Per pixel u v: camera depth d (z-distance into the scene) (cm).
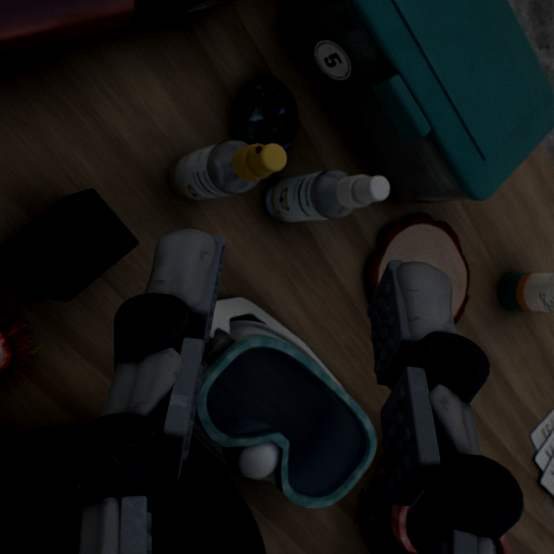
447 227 60.2
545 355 68.8
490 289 64.3
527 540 68.1
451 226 61.4
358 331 56.1
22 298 42.2
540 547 69.2
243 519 40.1
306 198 45.9
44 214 42.6
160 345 11.2
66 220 37.9
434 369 11.7
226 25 49.0
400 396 11.7
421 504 11.0
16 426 42.2
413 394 11.4
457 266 61.0
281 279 52.1
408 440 11.1
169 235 13.1
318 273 53.9
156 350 11.2
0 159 41.3
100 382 44.9
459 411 11.4
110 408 10.8
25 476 38.8
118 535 8.9
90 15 39.6
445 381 11.6
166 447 10.4
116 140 45.0
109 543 8.8
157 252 12.8
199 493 41.5
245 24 49.8
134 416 10.1
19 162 41.9
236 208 49.9
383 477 57.3
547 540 69.8
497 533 9.9
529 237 67.0
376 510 56.0
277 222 51.7
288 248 52.3
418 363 12.0
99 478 9.3
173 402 10.5
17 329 40.0
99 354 44.8
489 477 10.3
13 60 41.5
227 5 49.0
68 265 38.0
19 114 41.8
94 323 44.6
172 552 43.7
